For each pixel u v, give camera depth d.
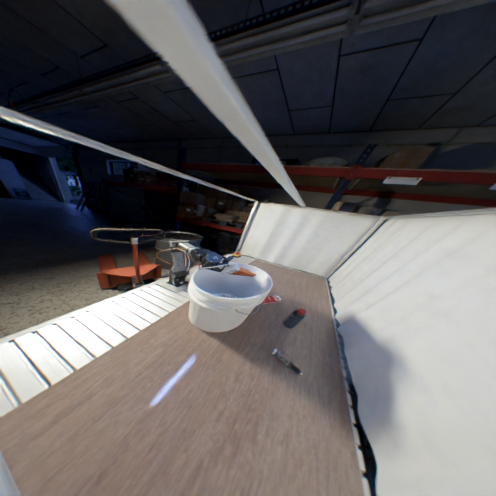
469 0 0.691
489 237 0.346
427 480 0.226
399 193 2.236
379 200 2.451
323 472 0.270
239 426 0.311
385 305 0.500
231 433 0.300
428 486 0.221
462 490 0.197
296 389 0.395
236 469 0.259
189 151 3.548
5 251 1.928
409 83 1.417
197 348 0.465
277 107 1.994
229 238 3.243
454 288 0.353
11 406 0.292
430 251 0.471
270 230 1.294
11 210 4.218
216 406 0.337
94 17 1.273
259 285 0.630
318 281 1.144
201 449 0.274
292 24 0.871
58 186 7.295
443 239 0.456
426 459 0.241
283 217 1.207
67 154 5.638
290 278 1.118
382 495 0.251
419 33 1.061
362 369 0.434
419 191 2.027
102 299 1.351
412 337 0.362
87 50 1.591
